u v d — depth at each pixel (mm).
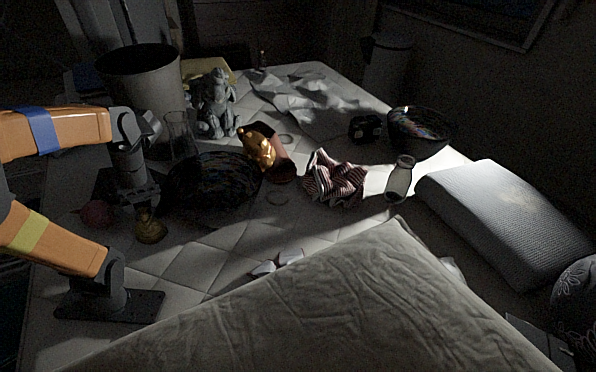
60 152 982
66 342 570
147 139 606
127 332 588
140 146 576
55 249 441
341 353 330
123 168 582
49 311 611
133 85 773
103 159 980
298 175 969
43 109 394
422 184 875
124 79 756
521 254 674
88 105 480
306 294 390
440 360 332
